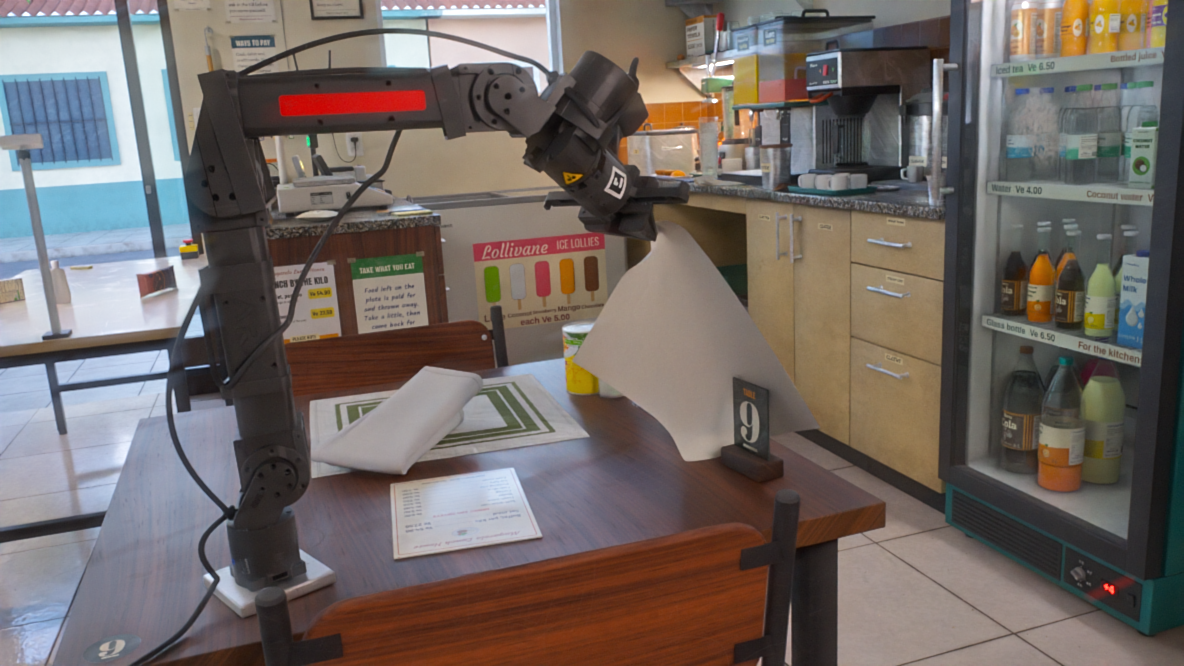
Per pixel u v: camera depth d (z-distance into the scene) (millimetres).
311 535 1003
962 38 2278
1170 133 1784
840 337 3012
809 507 1005
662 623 809
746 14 4548
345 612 701
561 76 867
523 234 4250
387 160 884
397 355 1677
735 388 1123
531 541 960
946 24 3239
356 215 2956
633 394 1153
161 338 2458
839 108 3267
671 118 5006
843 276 2953
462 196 4644
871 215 2775
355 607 703
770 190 3299
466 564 916
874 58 3178
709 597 816
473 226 4167
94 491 3294
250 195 780
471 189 4734
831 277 3019
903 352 2711
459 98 833
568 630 778
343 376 1644
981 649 2050
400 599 713
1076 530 2129
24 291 3250
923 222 2556
